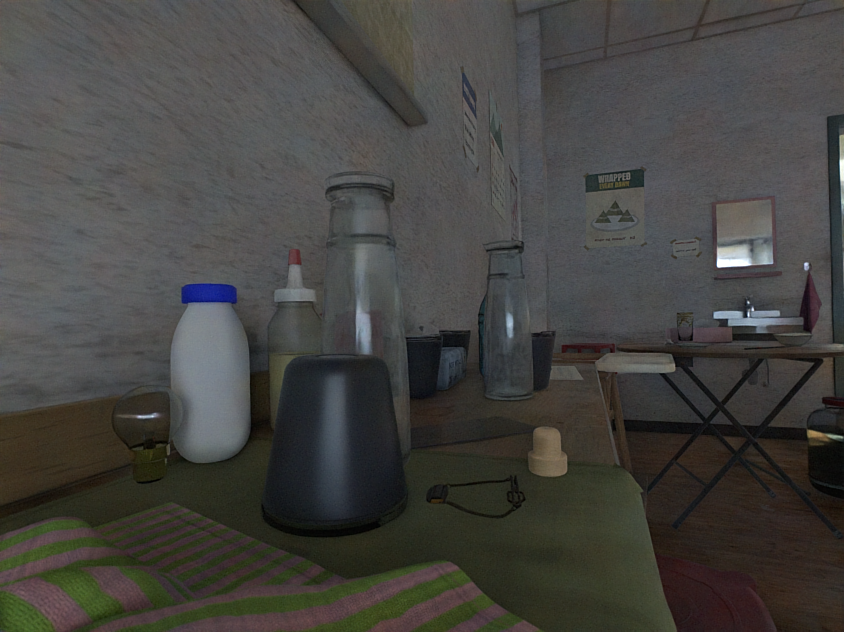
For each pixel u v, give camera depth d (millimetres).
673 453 2836
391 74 842
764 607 626
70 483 333
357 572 204
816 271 3026
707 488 1806
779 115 3091
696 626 594
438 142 1274
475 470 337
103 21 381
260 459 379
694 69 3265
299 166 641
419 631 153
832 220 2983
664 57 3331
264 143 571
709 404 3246
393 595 164
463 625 156
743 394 3174
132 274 400
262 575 199
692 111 3271
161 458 327
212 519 263
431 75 1228
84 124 364
